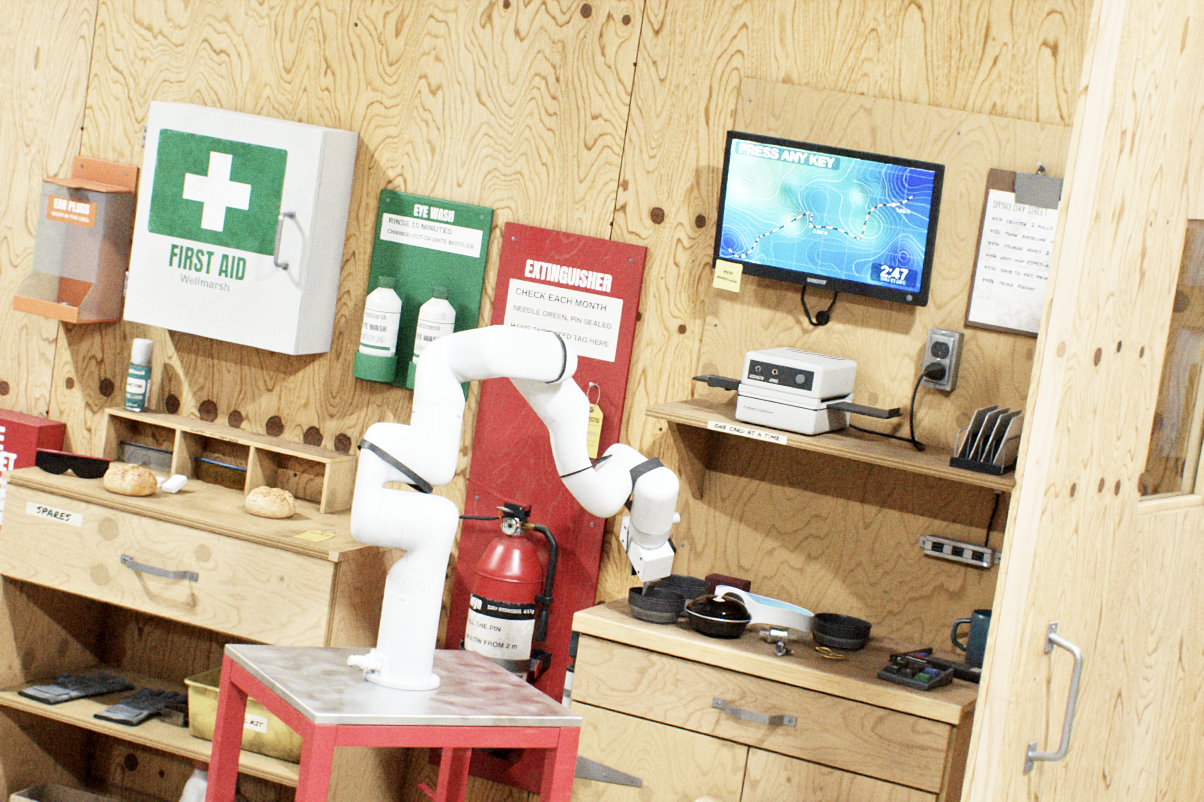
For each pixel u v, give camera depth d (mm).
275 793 5629
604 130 5247
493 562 5235
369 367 5379
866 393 5045
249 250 5421
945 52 4961
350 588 5144
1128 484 4157
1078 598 4084
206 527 5190
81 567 5318
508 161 5334
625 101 5226
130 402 5630
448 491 5427
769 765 4725
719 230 5073
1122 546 4183
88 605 5704
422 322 5334
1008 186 4904
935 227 4897
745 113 5113
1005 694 3985
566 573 5316
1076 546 4042
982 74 4935
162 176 5496
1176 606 4411
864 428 5050
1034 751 4051
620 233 5244
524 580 5229
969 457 4851
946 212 4964
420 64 5402
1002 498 4949
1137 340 4081
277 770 5192
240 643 5644
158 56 5651
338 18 5473
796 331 5095
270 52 5541
